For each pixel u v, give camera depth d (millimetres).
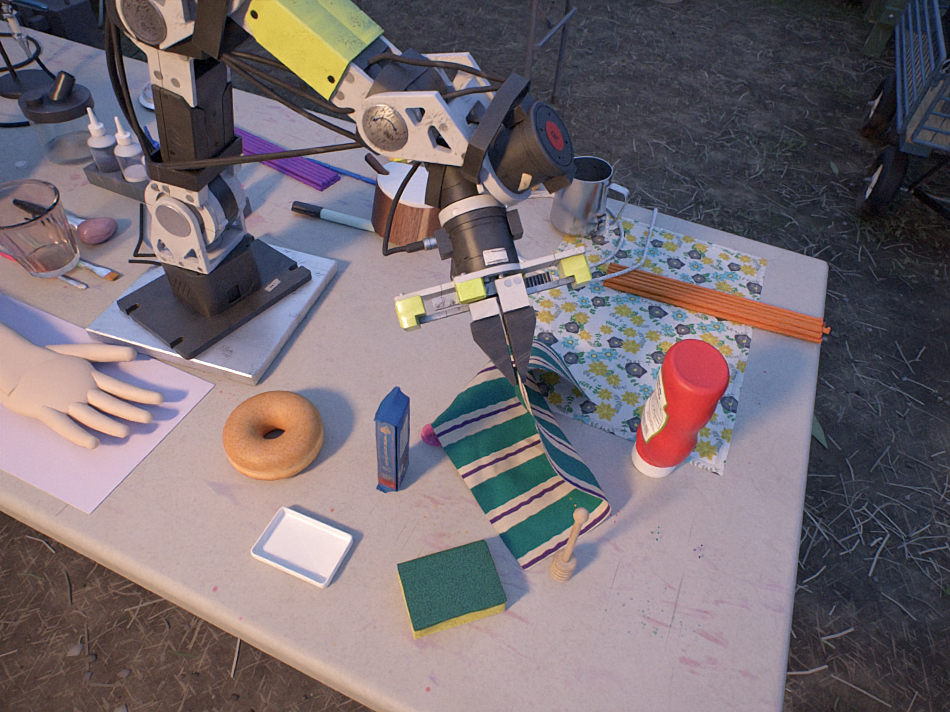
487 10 3425
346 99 480
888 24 3158
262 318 723
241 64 474
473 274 505
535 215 921
